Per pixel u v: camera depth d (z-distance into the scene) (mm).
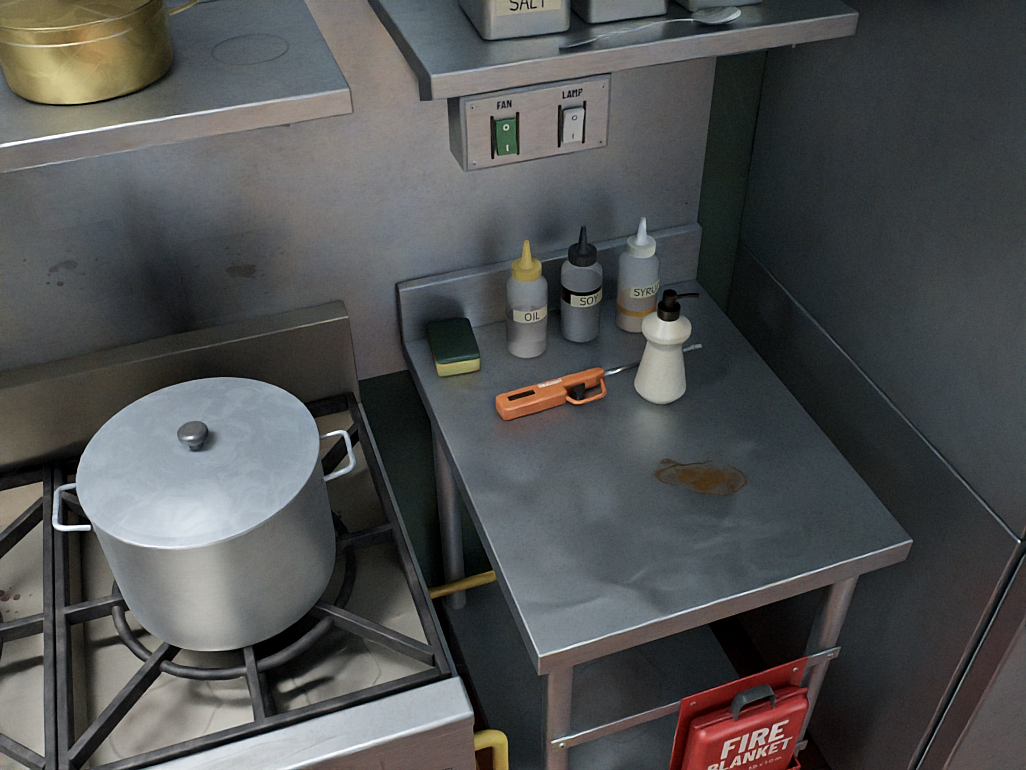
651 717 1381
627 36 1084
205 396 1239
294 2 1168
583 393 1453
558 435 1415
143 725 1252
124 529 1088
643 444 1400
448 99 1087
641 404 1462
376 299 1528
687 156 1555
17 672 1309
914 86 1196
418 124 1372
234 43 1080
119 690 1289
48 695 1165
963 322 1209
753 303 1693
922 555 1393
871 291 1372
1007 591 1257
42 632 1259
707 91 1494
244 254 1406
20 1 948
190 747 1116
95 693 1286
